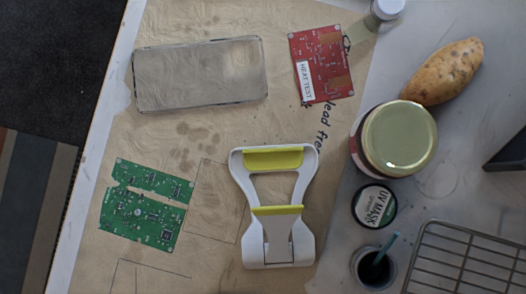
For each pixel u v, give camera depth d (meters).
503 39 0.812
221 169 0.804
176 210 0.801
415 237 0.804
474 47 0.771
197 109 0.806
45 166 1.579
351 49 0.809
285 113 0.806
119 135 0.804
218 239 0.801
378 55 0.810
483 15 0.813
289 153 0.798
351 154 0.765
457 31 0.812
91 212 0.800
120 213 0.800
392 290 0.801
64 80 1.590
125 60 0.809
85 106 1.588
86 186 0.803
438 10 0.813
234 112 0.806
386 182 0.805
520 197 0.806
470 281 0.802
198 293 0.799
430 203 0.805
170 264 0.800
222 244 0.801
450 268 0.802
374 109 0.693
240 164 0.799
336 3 0.812
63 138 1.585
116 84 0.808
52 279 0.799
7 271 1.570
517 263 0.803
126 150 0.804
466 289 0.802
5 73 1.589
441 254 0.803
